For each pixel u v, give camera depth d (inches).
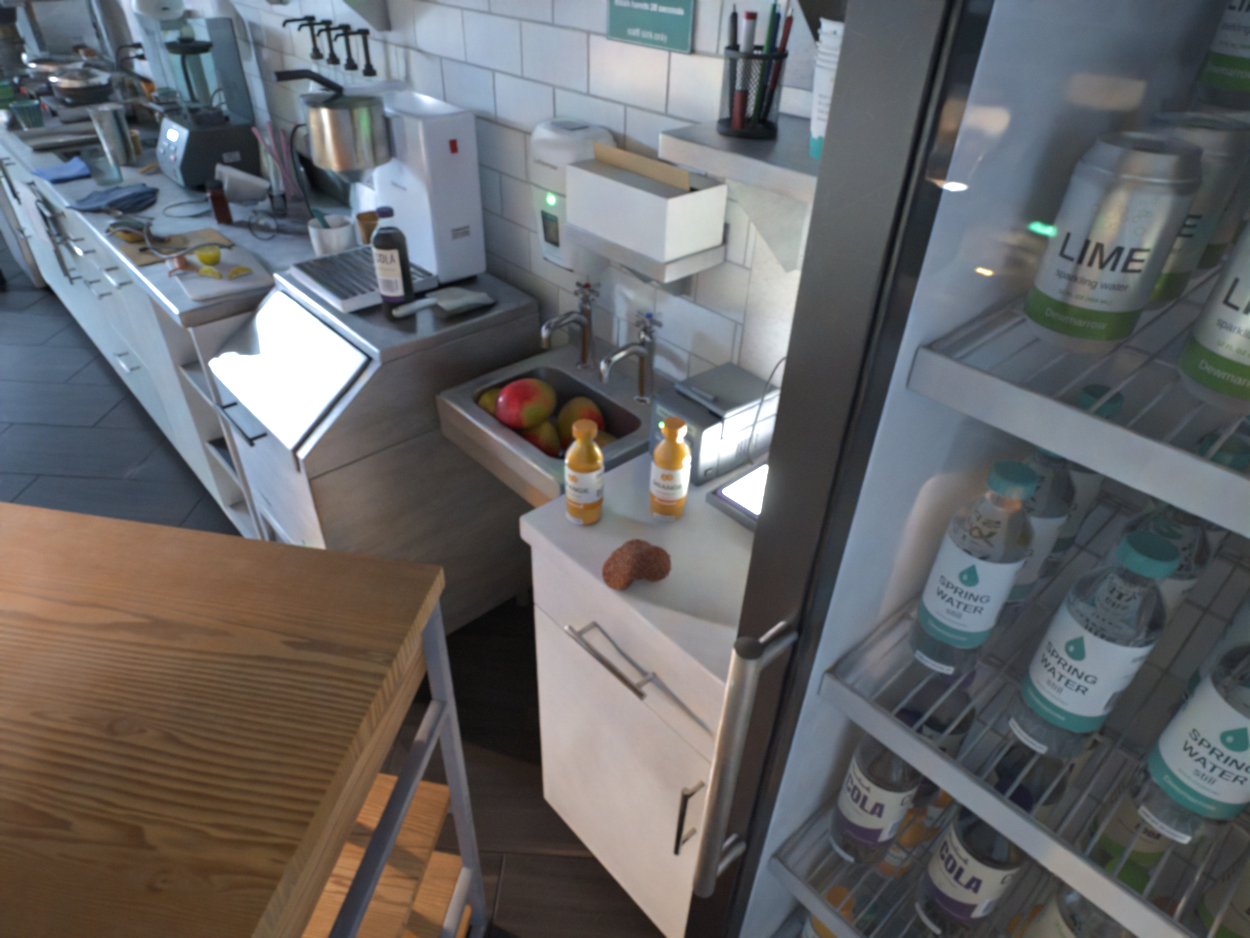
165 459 109.79
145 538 39.29
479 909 58.52
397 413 62.72
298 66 89.28
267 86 97.94
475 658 82.64
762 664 21.48
